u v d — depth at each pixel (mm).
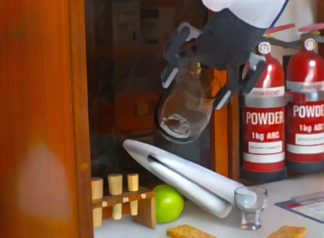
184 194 1500
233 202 1460
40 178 1048
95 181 1360
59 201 1010
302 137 1686
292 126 1697
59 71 968
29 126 1056
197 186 1432
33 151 1055
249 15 1081
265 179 1621
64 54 952
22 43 1044
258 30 1099
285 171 1645
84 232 963
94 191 1363
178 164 1398
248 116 1620
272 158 1621
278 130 1617
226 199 1459
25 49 1039
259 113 1605
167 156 1396
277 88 1602
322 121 1689
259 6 1072
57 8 954
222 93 1200
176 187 1486
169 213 1430
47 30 982
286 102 1621
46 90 1002
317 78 1665
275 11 1087
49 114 1003
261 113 1604
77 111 937
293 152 1704
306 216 1457
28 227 1100
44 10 982
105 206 1356
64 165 987
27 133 1063
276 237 1309
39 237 1074
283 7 1105
